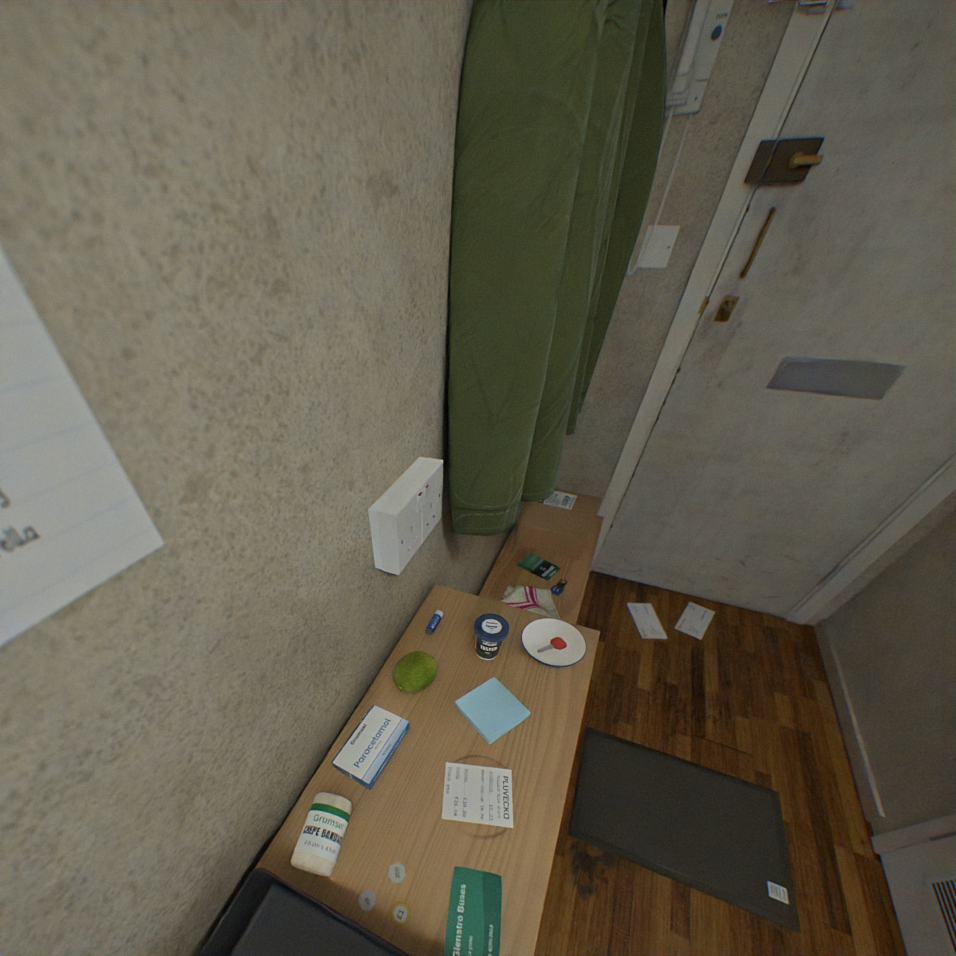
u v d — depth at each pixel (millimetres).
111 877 272
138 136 163
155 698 259
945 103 824
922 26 782
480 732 517
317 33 218
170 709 273
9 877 210
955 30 772
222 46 180
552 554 1316
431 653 612
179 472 225
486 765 493
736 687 1501
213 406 232
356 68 248
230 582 287
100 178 157
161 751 278
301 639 398
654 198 1068
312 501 345
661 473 1531
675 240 1100
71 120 145
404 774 487
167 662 259
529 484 668
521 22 313
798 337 1137
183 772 304
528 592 1167
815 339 1126
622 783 1261
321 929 384
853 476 1301
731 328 1180
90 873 255
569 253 440
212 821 358
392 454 452
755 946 995
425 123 324
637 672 1554
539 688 567
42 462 167
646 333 1265
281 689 394
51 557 181
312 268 266
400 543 466
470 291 430
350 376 338
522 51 321
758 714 1424
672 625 1714
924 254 958
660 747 1348
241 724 352
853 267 1014
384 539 461
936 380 1087
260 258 229
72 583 192
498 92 337
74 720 215
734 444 1373
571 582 1222
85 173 153
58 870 234
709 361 1251
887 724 1233
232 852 406
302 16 208
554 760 496
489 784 475
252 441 265
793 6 818
